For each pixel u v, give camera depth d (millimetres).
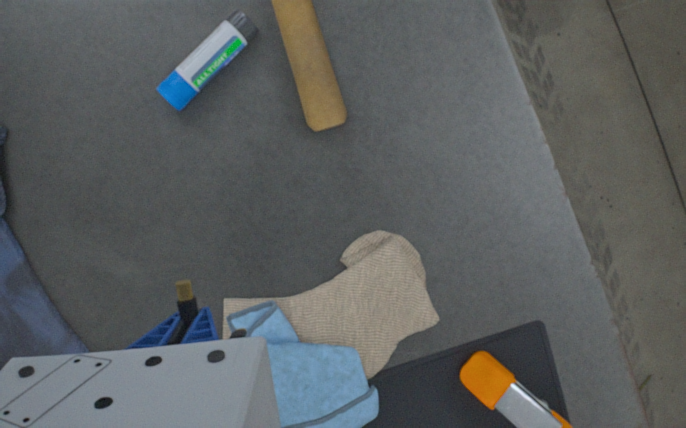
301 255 493
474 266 510
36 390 176
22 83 462
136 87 473
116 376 181
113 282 477
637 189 1435
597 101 1414
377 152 497
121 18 469
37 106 464
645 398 1463
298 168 490
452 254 508
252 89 483
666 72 1431
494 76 505
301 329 493
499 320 515
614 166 1426
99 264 476
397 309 490
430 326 485
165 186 479
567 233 518
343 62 490
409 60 496
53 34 463
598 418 530
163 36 473
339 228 496
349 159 494
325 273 496
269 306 486
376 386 504
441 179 504
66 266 473
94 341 478
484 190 508
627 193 1432
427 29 497
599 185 1423
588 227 1425
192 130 479
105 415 161
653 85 1428
